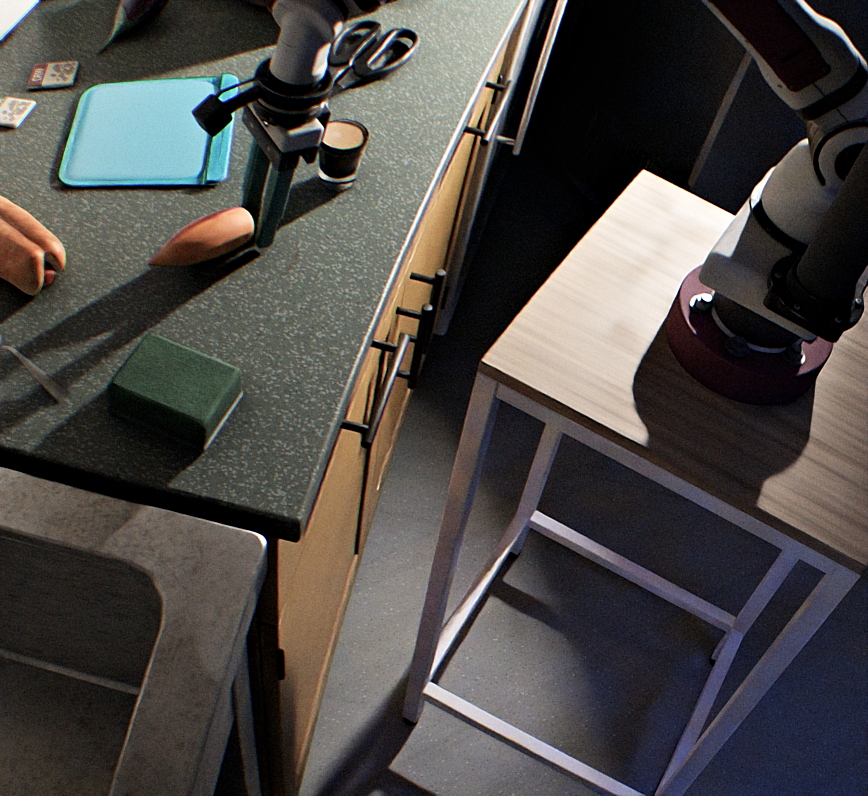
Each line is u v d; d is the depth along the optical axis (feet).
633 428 3.542
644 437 3.541
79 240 2.845
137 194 3.007
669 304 3.874
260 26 3.581
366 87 3.605
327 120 2.848
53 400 2.586
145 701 2.348
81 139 2.999
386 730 5.576
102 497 2.529
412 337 4.551
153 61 3.302
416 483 6.343
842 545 3.629
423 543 6.176
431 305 4.379
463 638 5.997
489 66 3.904
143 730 2.315
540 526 6.020
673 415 3.630
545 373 3.518
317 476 2.825
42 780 2.750
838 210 2.937
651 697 6.266
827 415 3.890
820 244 3.037
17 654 2.869
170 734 2.340
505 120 5.836
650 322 3.797
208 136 3.207
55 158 2.946
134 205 2.983
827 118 2.978
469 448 3.788
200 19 3.491
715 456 3.611
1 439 2.471
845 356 4.076
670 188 4.197
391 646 5.808
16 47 3.097
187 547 2.569
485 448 3.849
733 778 6.214
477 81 3.828
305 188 3.270
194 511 2.691
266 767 4.104
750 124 7.033
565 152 7.879
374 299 3.159
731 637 6.121
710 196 7.495
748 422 3.736
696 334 3.638
